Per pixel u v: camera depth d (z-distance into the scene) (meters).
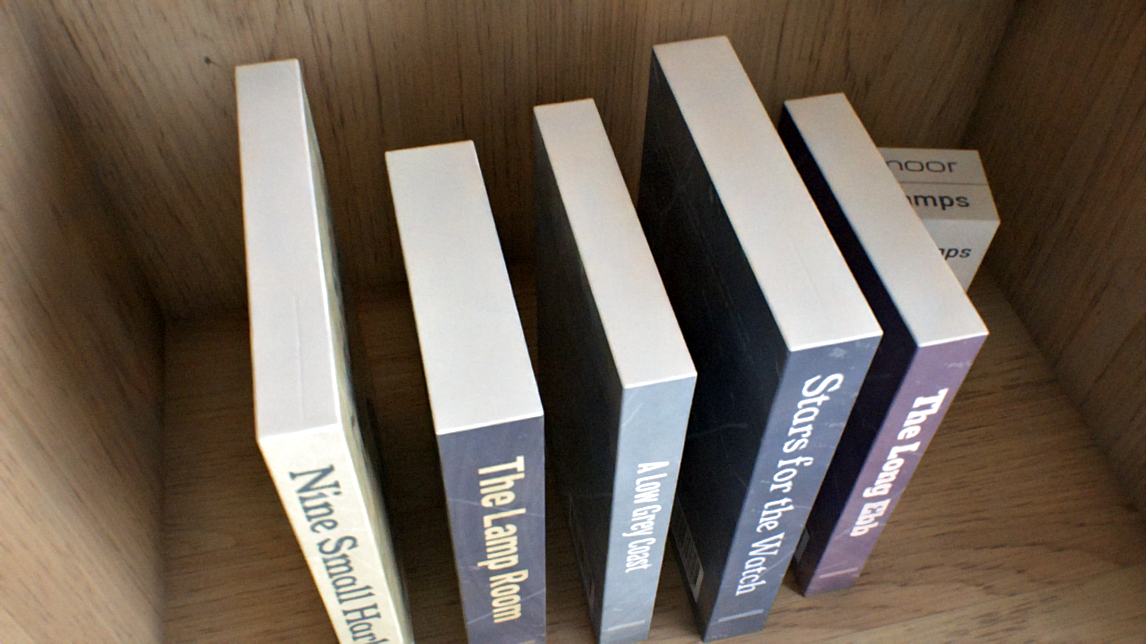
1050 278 0.571
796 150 0.412
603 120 0.555
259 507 0.522
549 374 0.483
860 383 0.330
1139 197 0.490
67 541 0.376
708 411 0.403
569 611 0.491
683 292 0.409
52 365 0.393
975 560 0.512
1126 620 0.493
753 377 0.342
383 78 0.502
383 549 0.364
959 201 0.509
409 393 0.566
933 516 0.526
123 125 0.489
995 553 0.514
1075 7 0.510
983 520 0.526
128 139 0.495
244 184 0.329
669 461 0.356
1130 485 0.532
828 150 0.400
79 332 0.433
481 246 0.363
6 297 0.357
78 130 0.481
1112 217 0.512
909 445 0.397
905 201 0.383
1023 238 0.589
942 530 0.522
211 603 0.490
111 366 0.471
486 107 0.530
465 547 0.376
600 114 0.551
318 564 0.329
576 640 0.483
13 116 0.393
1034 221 0.576
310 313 0.297
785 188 0.347
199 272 0.573
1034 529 0.523
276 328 0.294
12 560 0.323
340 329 0.337
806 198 0.345
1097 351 0.541
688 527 0.470
